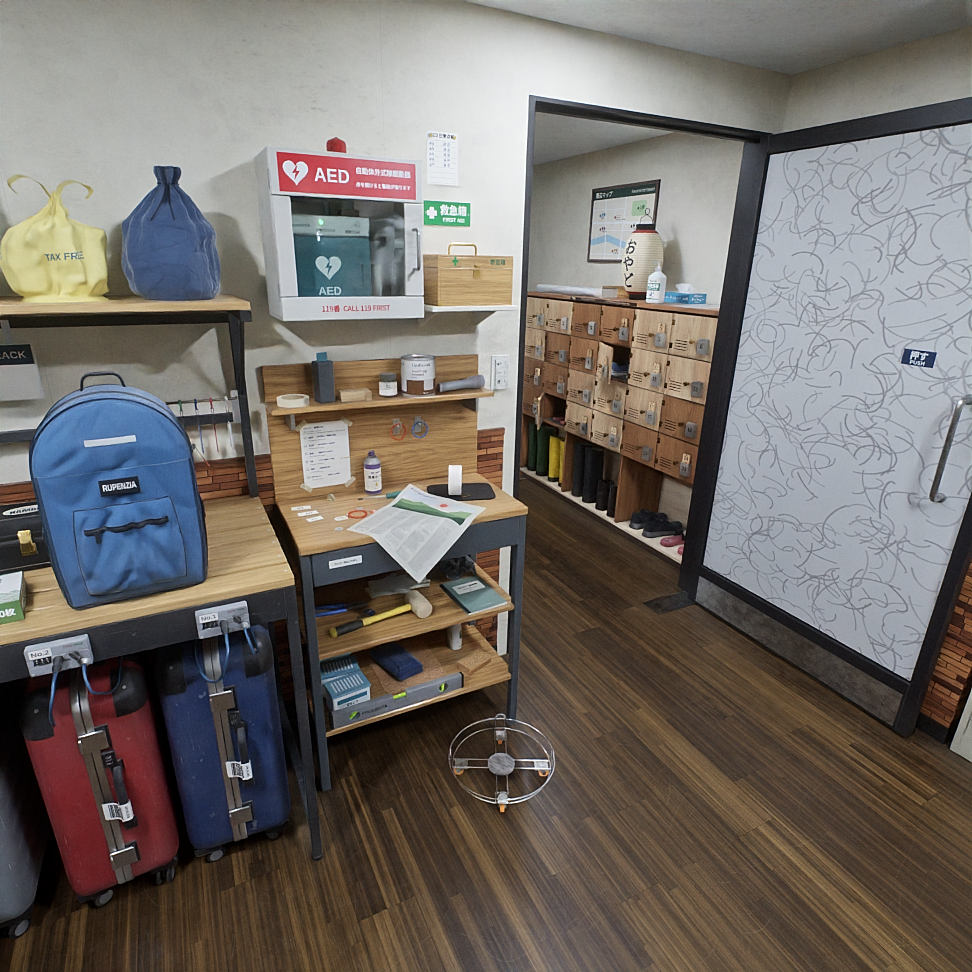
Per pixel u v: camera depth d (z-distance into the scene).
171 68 1.457
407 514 1.811
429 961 1.440
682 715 2.247
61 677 1.382
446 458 2.113
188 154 1.527
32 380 1.484
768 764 2.032
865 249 2.044
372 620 1.868
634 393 3.367
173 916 1.526
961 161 1.769
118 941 1.468
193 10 1.441
